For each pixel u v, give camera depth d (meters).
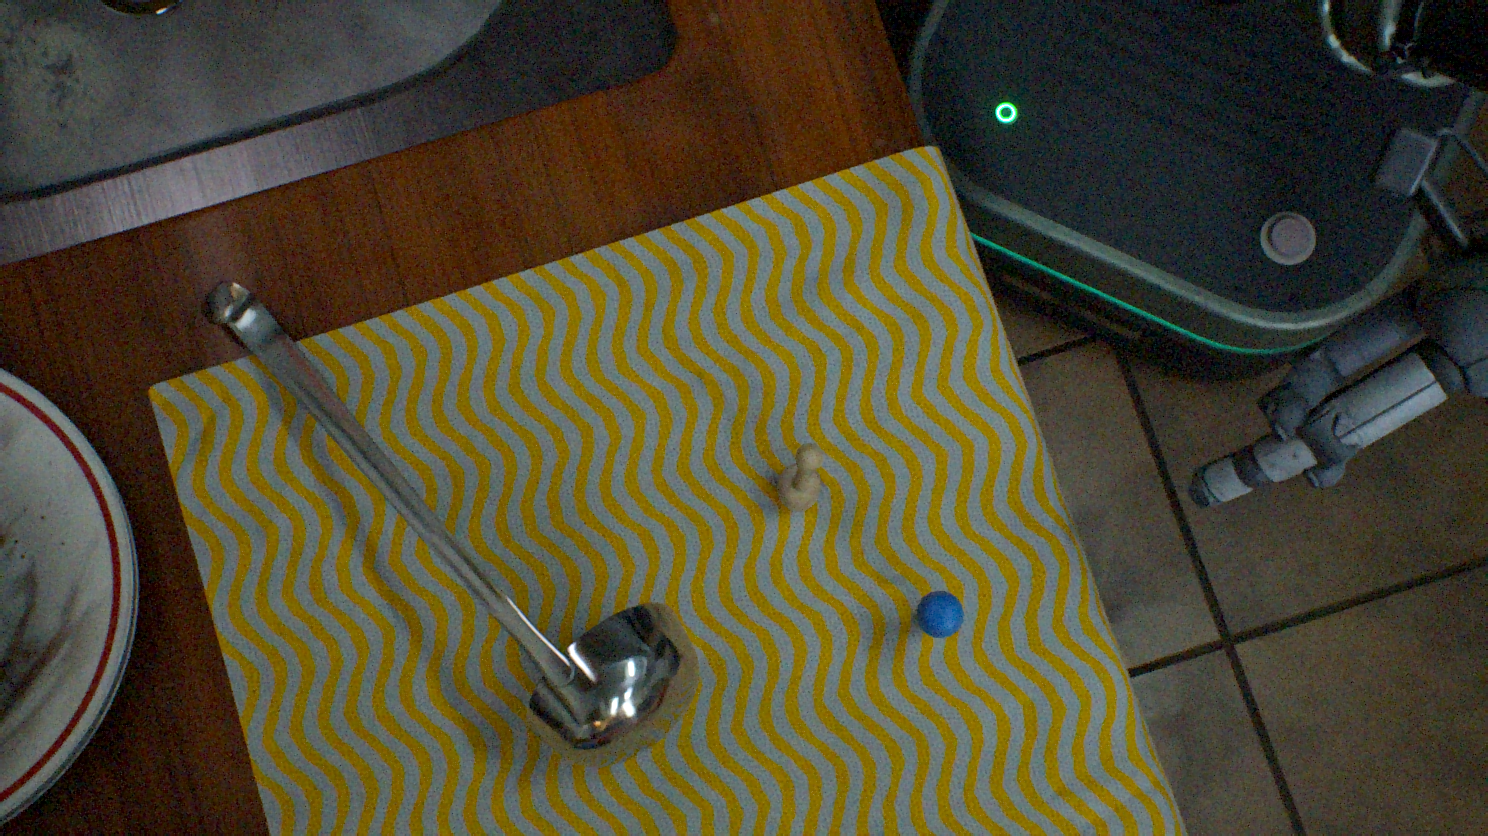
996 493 0.900
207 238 0.921
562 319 0.914
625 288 0.917
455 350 0.911
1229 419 1.845
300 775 0.874
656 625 0.821
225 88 1.119
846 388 0.909
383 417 0.905
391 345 0.911
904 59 1.738
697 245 0.921
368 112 0.949
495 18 0.960
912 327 0.915
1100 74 1.636
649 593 0.890
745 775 0.875
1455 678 1.801
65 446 0.874
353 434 0.866
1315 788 1.781
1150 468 1.835
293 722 0.879
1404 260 1.609
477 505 0.898
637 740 0.822
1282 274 1.605
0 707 0.863
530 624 0.811
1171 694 1.796
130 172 0.943
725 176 0.929
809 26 0.943
